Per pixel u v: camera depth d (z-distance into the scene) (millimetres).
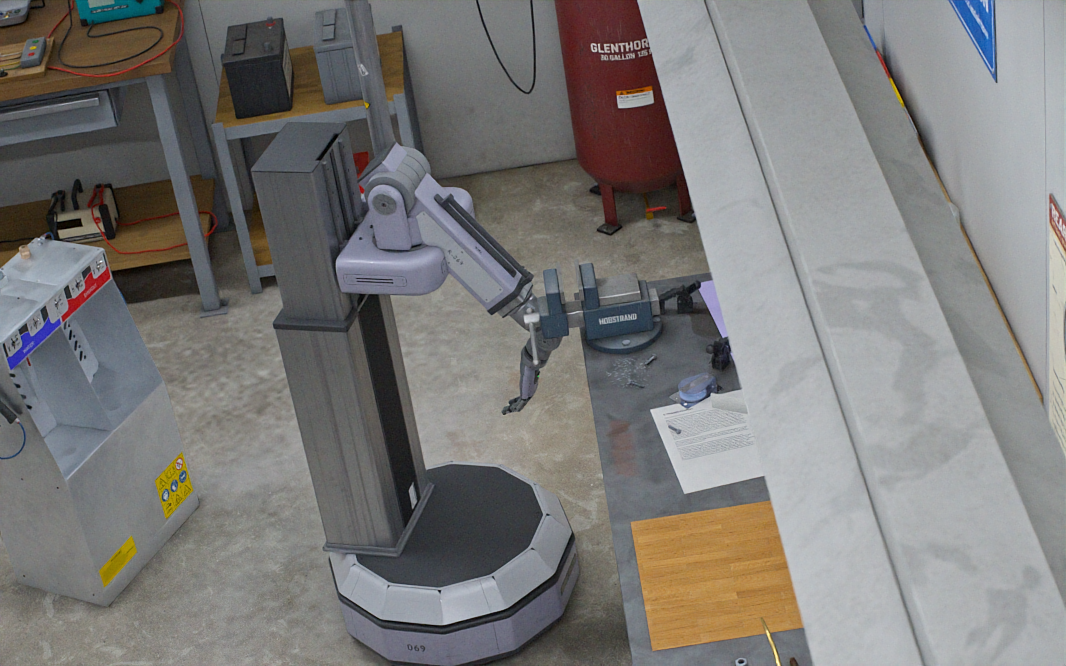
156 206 6875
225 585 5507
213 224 7081
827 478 1801
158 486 5623
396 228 4604
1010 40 3155
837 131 2194
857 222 2038
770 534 3973
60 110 6204
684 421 4310
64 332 5564
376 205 4581
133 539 5554
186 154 7040
